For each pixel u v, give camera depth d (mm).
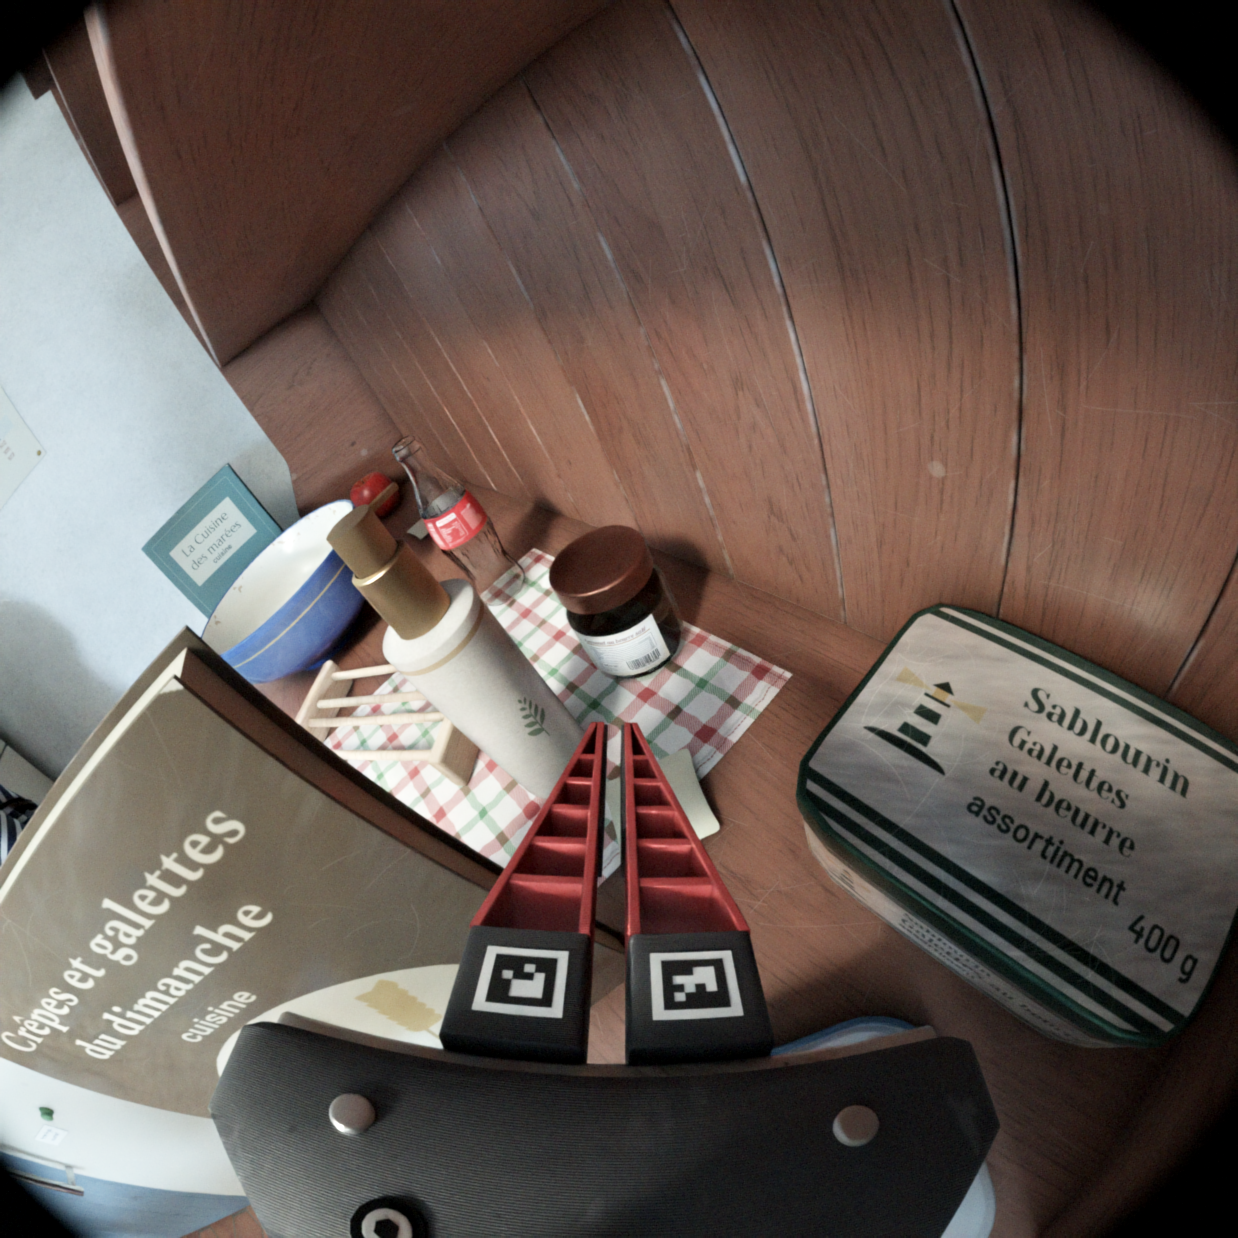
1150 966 83
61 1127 246
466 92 159
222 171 105
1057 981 101
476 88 159
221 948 97
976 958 135
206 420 687
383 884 118
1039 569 175
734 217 170
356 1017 135
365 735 449
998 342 129
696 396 276
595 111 162
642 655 339
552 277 279
